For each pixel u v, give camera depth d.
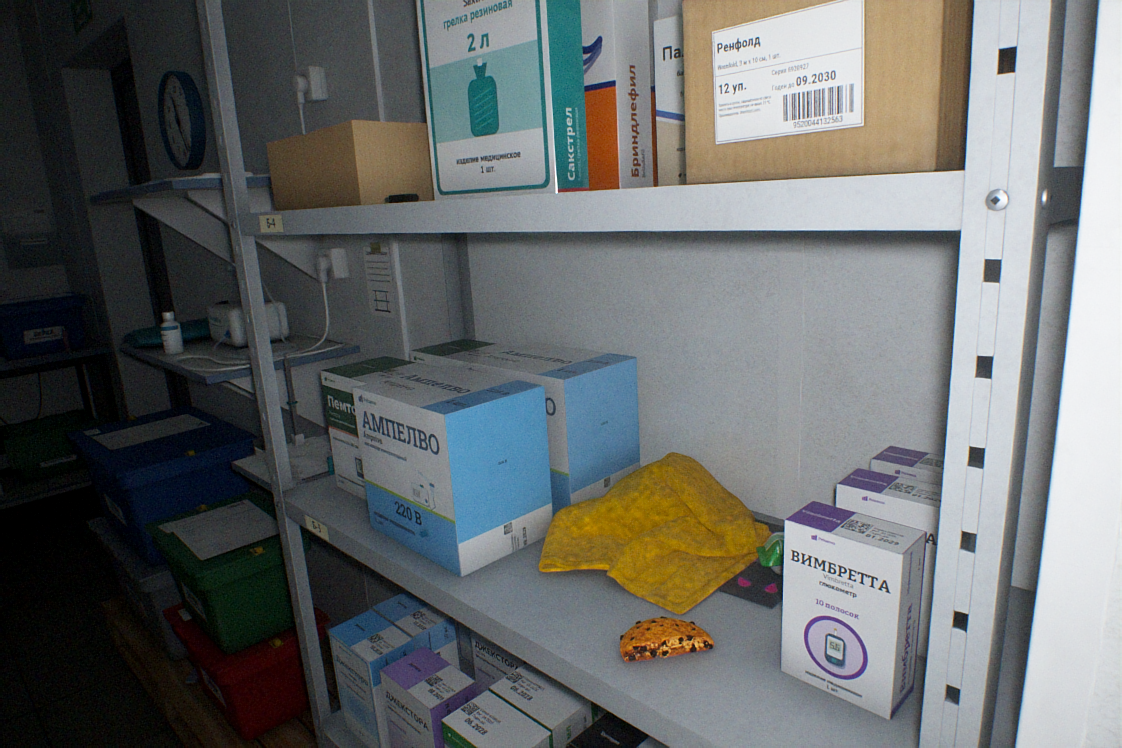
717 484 0.976
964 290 0.371
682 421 1.041
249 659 1.690
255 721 1.761
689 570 0.810
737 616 0.738
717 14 0.483
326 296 1.626
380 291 1.545
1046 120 0.337
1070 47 0.633
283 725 1.815
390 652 1.113
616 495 0.924
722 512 0.894
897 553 0.547
